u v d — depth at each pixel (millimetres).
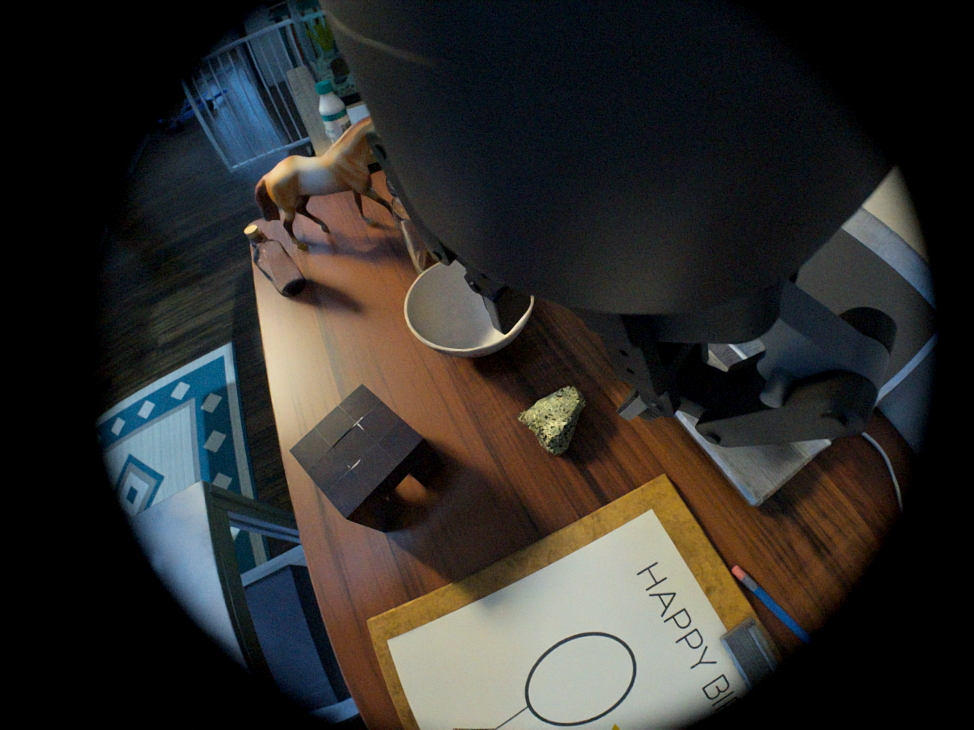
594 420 346
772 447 303
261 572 794
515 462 329
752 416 84
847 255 238
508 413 356
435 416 360
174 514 467
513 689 229
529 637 248
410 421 358
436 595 268
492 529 299
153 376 1336
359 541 298
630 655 236
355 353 409
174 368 1351
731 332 67
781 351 71
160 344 1432
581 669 233
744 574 258
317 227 550
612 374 373
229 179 2203
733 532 282
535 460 329
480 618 257
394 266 485
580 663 236
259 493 1055
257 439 1159
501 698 225
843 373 62
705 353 117
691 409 116
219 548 458
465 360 394
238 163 2151
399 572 283
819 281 260
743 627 232
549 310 425
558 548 282
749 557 269
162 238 1906
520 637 248
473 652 244
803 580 253
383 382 385
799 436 76
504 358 392
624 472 317
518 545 290
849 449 308
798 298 66
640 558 273
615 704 218
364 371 395
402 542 296
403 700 226
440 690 230
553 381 373
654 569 267
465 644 247
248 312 1492
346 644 253
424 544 295
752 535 278
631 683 225
